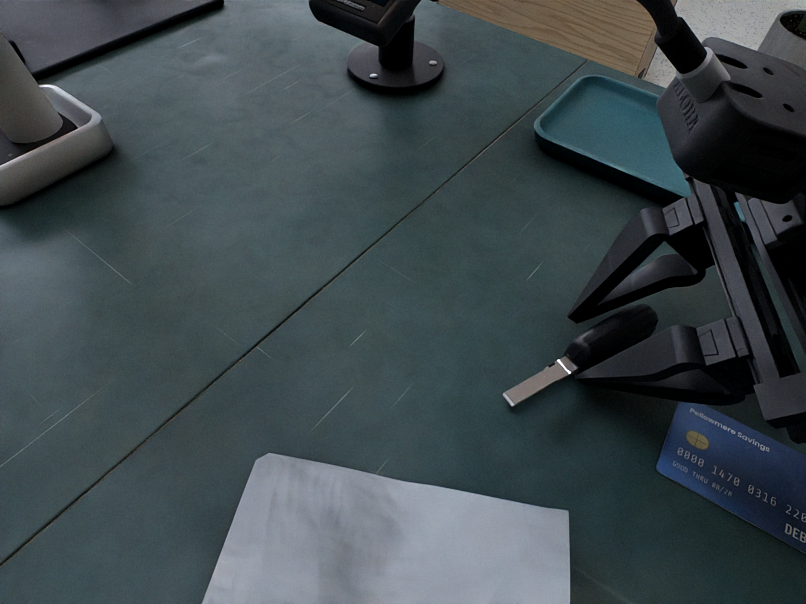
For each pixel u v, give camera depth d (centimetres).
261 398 29.1
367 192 40.0
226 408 28.7
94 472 26.3
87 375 29.6
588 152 41.2
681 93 17.8
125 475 26.2
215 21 56.1
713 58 15.6
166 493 25.8
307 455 27.2
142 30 52.9
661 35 15.2
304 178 40.8
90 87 47.5
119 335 31.3
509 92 49.5
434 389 29.9
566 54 54.5
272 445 27.5
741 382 23.1
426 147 43.8
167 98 46.9
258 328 32.0
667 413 29.5
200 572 23.7
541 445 28.0
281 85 48.8
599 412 29.3
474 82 50.4
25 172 37.0
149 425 27.9
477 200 39.9
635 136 45.0
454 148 43.9
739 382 23.2
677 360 22.5
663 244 37.7
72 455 26.8
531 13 221.3
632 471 27.3
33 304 32.5
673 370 23.1
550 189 41.1
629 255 27.6
